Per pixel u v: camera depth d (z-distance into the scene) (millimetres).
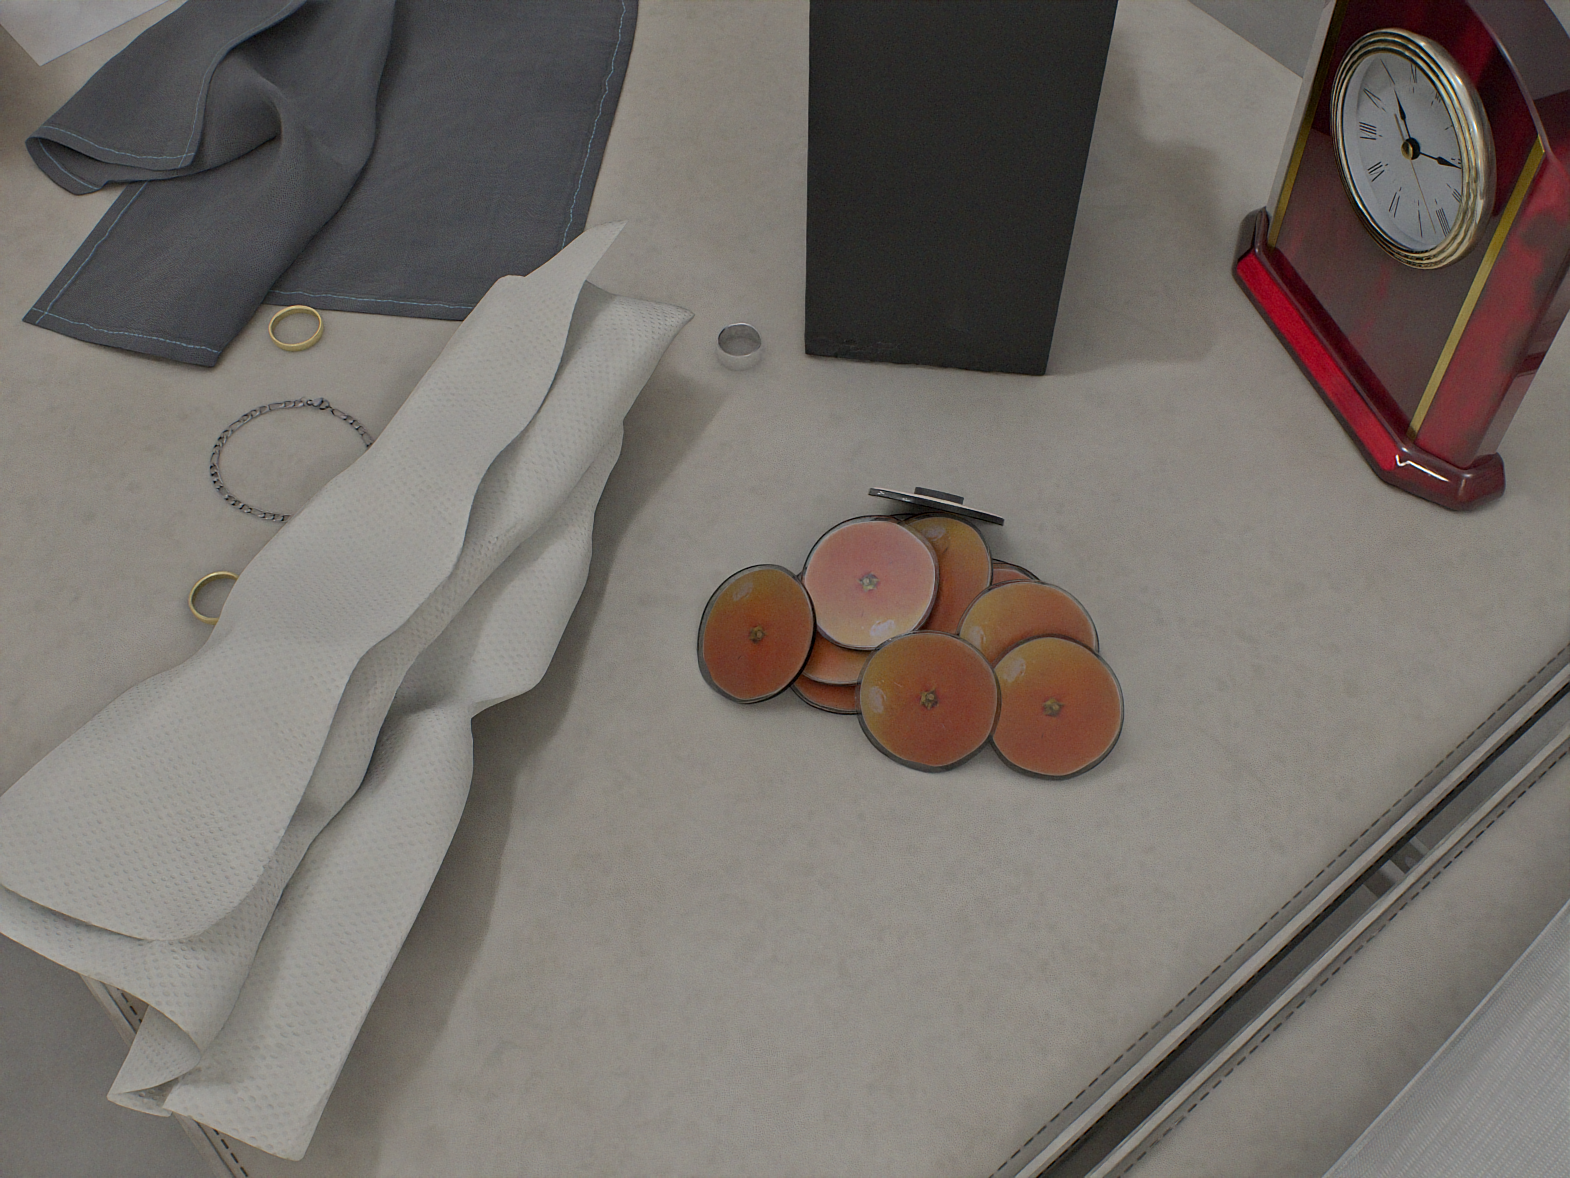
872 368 801
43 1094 1273
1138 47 911
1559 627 740
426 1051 644
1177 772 697
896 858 678
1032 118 673
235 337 816
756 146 874
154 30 907
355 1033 598
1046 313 762
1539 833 689
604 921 666
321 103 884
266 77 893
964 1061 642
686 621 733
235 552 755
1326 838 692
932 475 769
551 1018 647
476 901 671
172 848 591
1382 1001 653
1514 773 723
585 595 741
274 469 777
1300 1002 667
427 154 873
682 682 718
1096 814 688
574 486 713
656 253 839
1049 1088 643
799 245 840
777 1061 639
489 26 920
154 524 764
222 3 920
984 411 787
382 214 853
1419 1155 555
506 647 685
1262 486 764
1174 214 846
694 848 680
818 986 653
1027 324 769
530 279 740
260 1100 585
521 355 718
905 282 756
